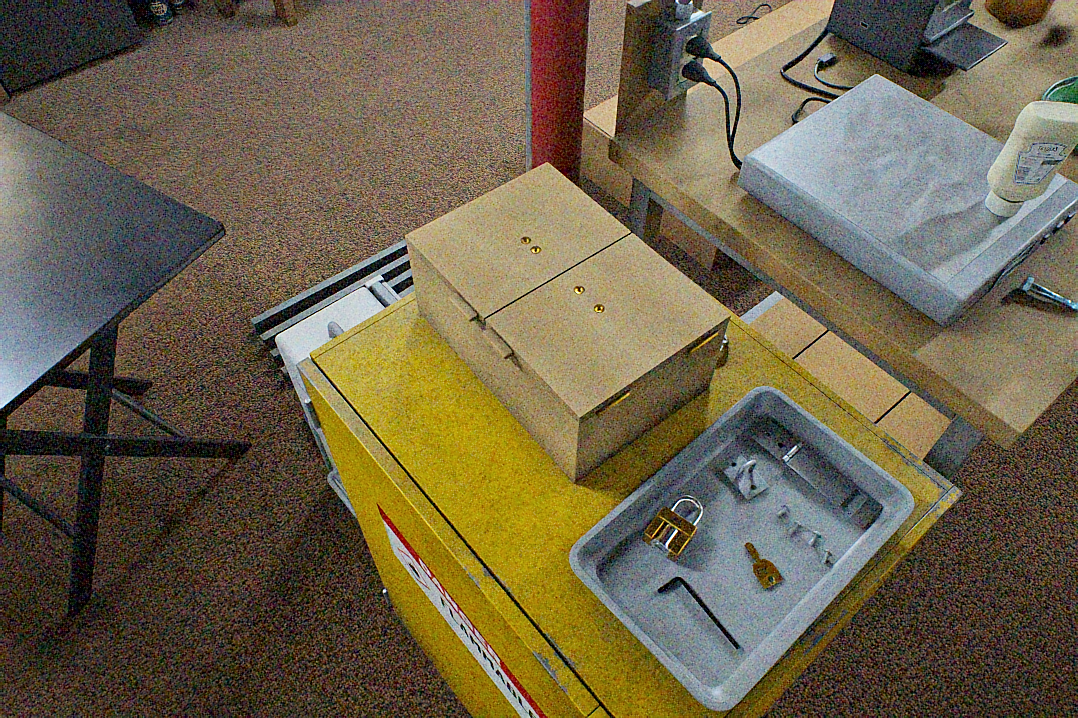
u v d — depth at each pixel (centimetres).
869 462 83.7
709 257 222.7
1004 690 159.2
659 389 83.2
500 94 273.9
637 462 87.1
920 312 102.2
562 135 117.7
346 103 270.9
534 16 105.1
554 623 76.8
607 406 76.9
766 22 264.1
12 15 256.2
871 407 169.8
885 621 167.3
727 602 77.7
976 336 99.9
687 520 82.8
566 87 111.4
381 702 157.9
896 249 100.0
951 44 127.6
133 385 197.1
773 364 94.9
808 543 80.9
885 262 101.0
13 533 178.9
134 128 263.1
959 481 186.6
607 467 86.7
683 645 75.3
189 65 283.8
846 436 89.0
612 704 72.4
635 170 121.8
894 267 100.3
